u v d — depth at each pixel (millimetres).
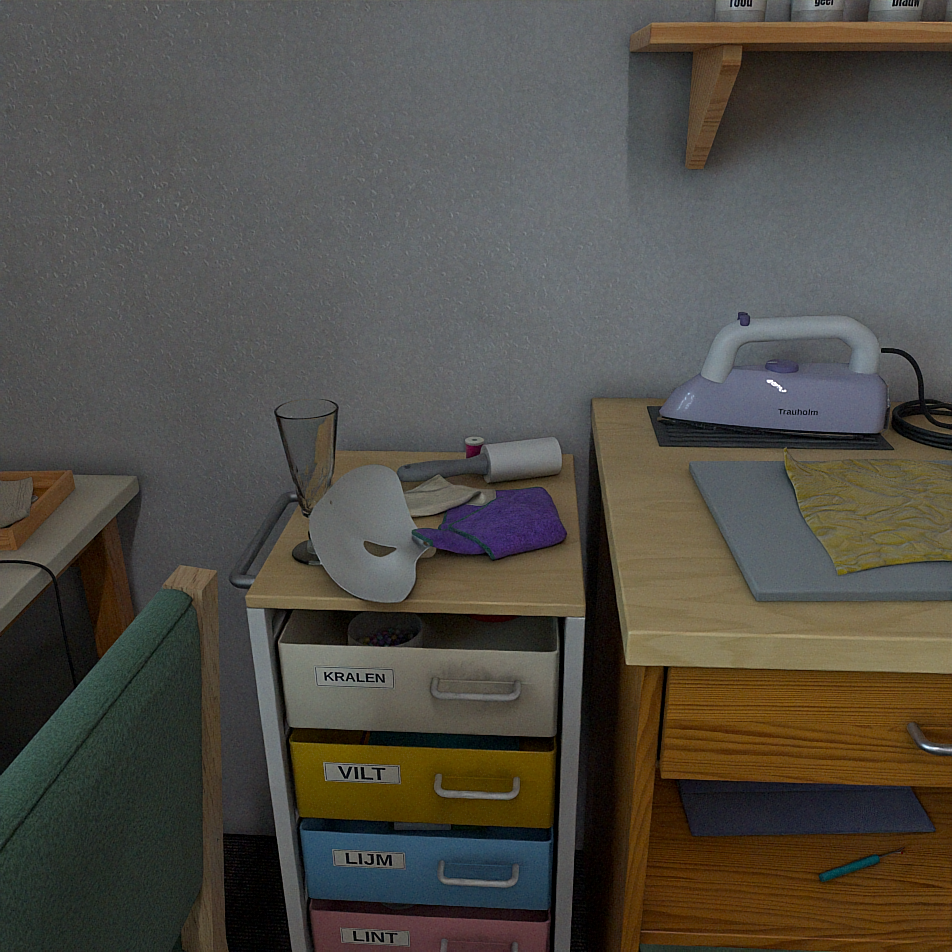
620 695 1016
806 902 1004
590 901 1437
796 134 1169
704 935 969
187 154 1232
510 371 1321
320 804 1079
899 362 1277
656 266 1248
